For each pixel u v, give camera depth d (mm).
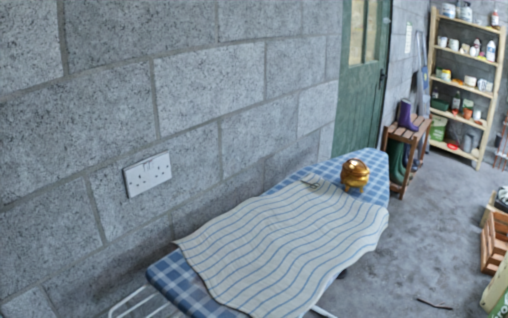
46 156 596
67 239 692
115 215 792
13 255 576
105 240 789
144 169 811
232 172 1116
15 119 514
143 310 978
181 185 948
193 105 884
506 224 1901
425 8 2837
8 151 520
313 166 1250
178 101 838
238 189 1174
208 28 827
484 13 2526
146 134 794
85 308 784
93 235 753
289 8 1058
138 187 813
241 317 647
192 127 910
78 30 559
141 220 867
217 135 1000
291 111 1283
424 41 2890
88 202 716
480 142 3163
